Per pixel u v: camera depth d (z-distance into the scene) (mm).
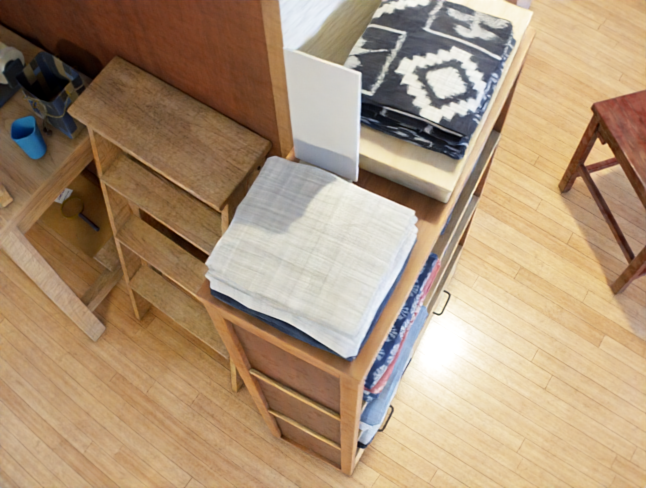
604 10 2813
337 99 890
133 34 1325
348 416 1181
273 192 945
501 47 1068
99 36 1436
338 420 1325
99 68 1588
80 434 2006
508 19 1169
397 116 1017
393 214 924
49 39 1646
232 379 2002
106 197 1679
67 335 2163
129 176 1593
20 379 2091
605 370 2058
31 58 1684
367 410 1414
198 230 1521
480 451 1958
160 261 1752
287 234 911
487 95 1059
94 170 2409
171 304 1948
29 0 1521
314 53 1140
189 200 1552
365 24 1259
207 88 1317
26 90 1463
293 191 946
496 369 2077
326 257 894
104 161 1583
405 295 978
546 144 2468
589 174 2175
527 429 1983
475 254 2264
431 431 1993
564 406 2010
